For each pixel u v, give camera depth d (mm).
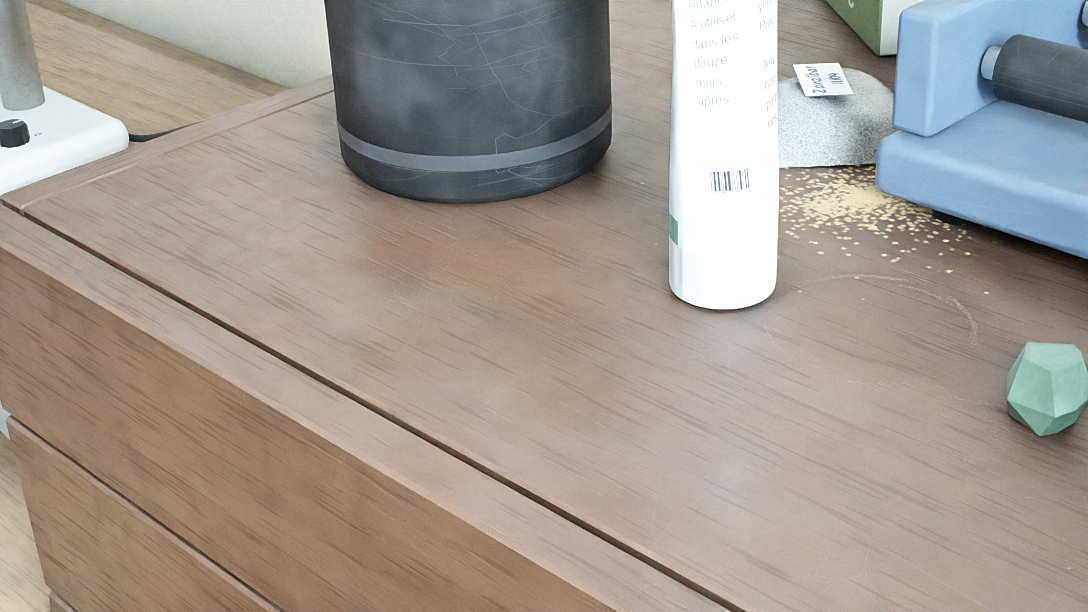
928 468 447
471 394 491
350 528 489
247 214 609
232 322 537
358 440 474
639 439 466
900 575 407
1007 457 450
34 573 779
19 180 1148
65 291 574
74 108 1223
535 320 529
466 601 456
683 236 522
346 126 622
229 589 570
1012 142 564
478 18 571
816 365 497
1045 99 554
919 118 567
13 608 756
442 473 458
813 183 612
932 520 427
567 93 600
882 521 427
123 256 583
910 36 557
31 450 659
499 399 488
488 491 449
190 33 1422
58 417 624
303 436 488
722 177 505
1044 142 563
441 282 555
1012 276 541
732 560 416
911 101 567
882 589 403
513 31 576
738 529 427
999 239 565
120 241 593
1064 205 527
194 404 533
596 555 422
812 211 591
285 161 651
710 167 504
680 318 526
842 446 458
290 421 490
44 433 641
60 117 1208
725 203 509
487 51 577
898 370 493
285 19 1308
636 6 800
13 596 764
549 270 559
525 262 565
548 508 445
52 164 1163
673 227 527
